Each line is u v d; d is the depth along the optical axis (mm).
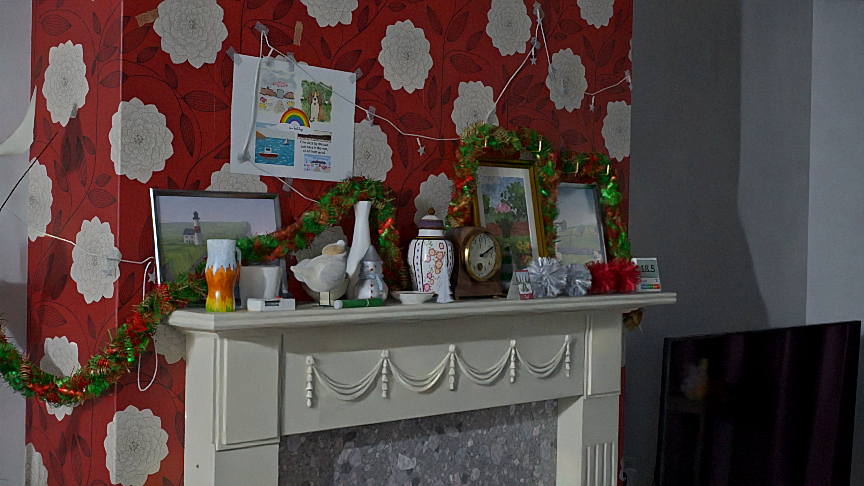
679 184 4336
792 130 4877
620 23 3528
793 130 4882
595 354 3297
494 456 3164
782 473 4208
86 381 2370
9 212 2604
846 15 4878
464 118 3087
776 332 4114
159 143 2473
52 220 2570
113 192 2422
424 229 2823
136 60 2432
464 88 3085
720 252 4531
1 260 2594
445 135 3042
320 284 2546
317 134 2755
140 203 2446
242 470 2511
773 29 4759
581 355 3271
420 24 2973
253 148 2632
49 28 2581
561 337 3210
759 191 4712
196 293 2433
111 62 2429
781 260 4839
